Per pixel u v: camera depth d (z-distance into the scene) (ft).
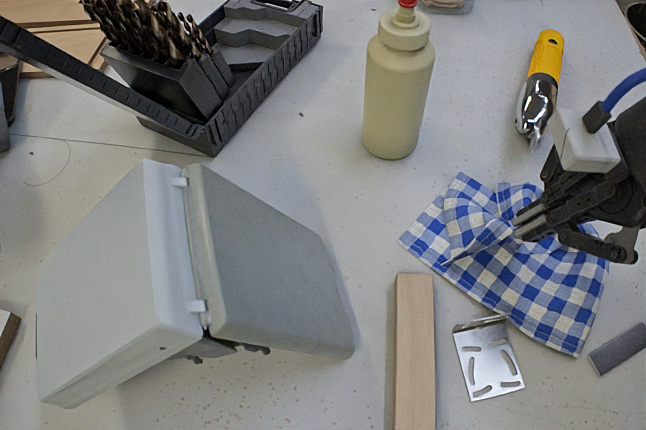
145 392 1.184
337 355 1.143
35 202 1.506
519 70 1.830
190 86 1.290
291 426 1.147
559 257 1.357
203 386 1.198
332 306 1.195
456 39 1.927
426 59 1.230
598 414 1.137
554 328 1.238
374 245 1.414
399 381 1.146
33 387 1.176
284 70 1.742
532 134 1.467
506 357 1.232
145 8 1.029
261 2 1.867
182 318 0.753
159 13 1.129
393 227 1.445
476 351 1.243
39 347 0.959
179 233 0.852
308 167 1.564
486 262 1.345
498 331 1.265
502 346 1.243
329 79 1.785
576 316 1.232
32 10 2.102
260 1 1.856
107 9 1.099
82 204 1.498
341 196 1.504
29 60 0.871
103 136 1.656
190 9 2.070
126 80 1.464
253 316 0.852
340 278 1.359
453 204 1.422
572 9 2.102
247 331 0.827
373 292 1.337
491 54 1.879
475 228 1.327
